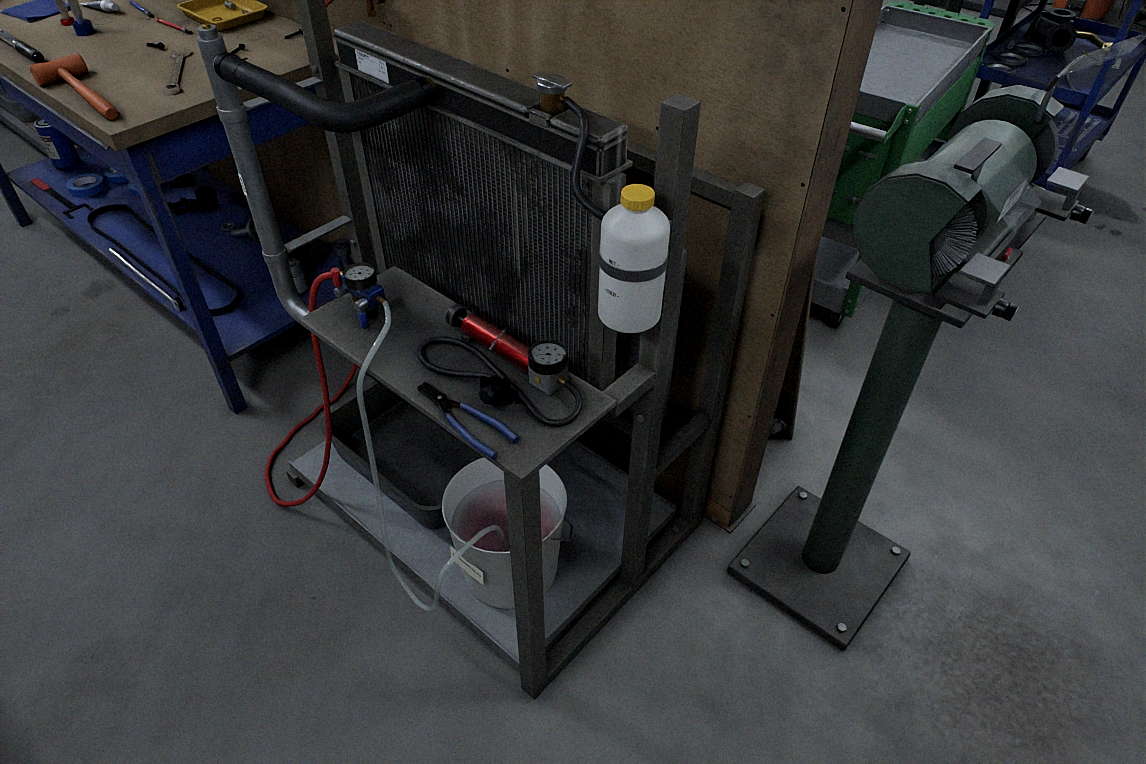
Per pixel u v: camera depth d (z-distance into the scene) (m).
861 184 2.298
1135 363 2.529
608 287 1.192
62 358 2.529
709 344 1.635
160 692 1.747
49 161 3.033
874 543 1.998
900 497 2.141
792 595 1.891
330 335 1.456
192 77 1.911
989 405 2.392
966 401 2.404
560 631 1.775
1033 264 2.915
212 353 2.190
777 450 2.260
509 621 1.763
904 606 1.905
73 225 2.716
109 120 1.747
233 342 2.283
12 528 2.059
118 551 2.009
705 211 1.561
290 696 1.742
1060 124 3.283
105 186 2.902
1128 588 1.943
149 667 1.788
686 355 1.821
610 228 1.131
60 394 2.413
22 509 2.103
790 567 1.947
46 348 2.563
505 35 1.676
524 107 1.261
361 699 1.737
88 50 2.027
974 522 2.083
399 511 1.978
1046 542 2.038
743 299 1.559
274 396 2.410
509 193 1.414
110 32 2.114
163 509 2.104
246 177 1.614
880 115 2.155
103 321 2.662
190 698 1.738
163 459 2.228
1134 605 1.909
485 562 1.634
